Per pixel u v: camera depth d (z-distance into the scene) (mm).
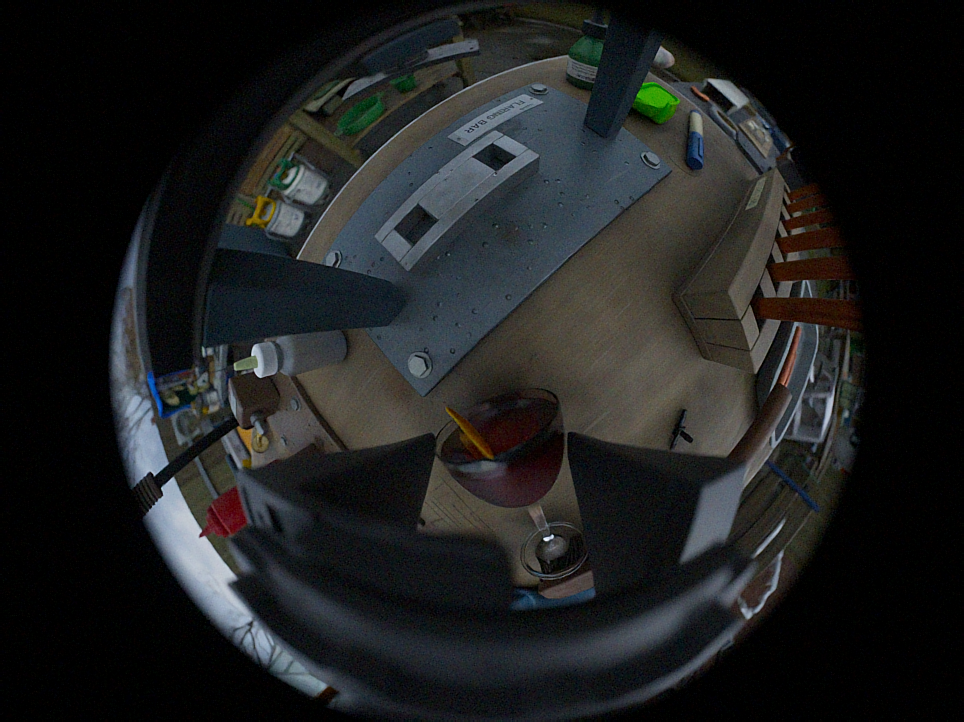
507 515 161
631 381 125
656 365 120
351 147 642
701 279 84
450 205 99
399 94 509
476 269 119
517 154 86
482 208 106
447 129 98
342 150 597
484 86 86
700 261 96
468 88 88
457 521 171
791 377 78
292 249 1076
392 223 105
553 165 97
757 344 56
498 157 99
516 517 160
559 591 116
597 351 126
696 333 104
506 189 102
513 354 134
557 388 134
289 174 568
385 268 127
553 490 149
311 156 888
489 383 140
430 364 133
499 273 118
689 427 123
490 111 89
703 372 114
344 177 915
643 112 59
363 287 89
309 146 861
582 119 81
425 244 105
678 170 81
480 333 126
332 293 67
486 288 121
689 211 90
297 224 889
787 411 74
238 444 1851
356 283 86
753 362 59
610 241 110
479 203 99
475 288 122
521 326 130
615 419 132
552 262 112
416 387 139
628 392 127
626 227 106
